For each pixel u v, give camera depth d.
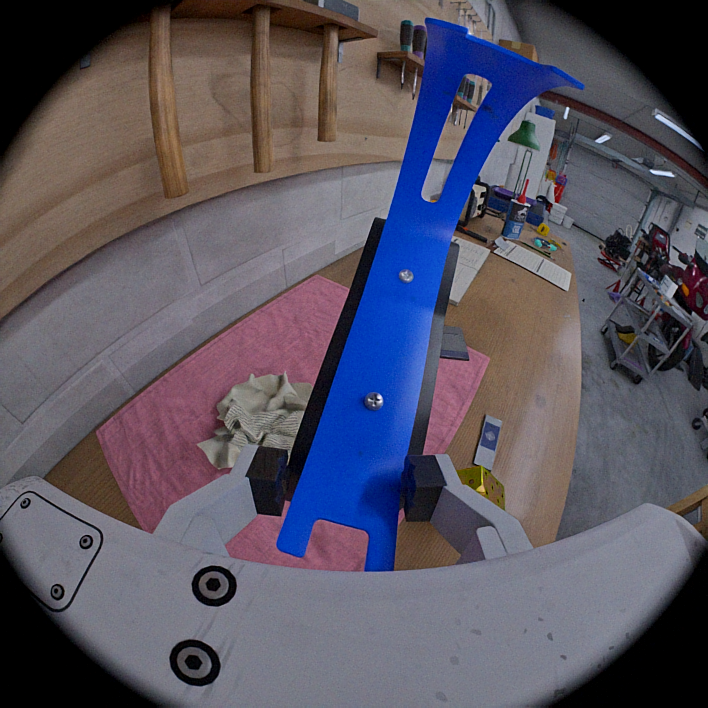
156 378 0.412
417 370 0.113
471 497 0.066
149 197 0.246
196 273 0.407
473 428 0.384
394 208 0.125
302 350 0.476
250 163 0.337
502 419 0.395
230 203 0.389
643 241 2.081
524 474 0.329
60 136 0.108
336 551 0.262
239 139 0.298
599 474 1.122
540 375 0.464
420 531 0.282
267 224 0.479
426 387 0.112
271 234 0.500
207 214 0.366
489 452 0.352
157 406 0.373
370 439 0.098
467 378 0.450
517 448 0.359
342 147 0.462
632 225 4.209
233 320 0.530
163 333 0.401
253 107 0.245
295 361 0.458
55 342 0.233
